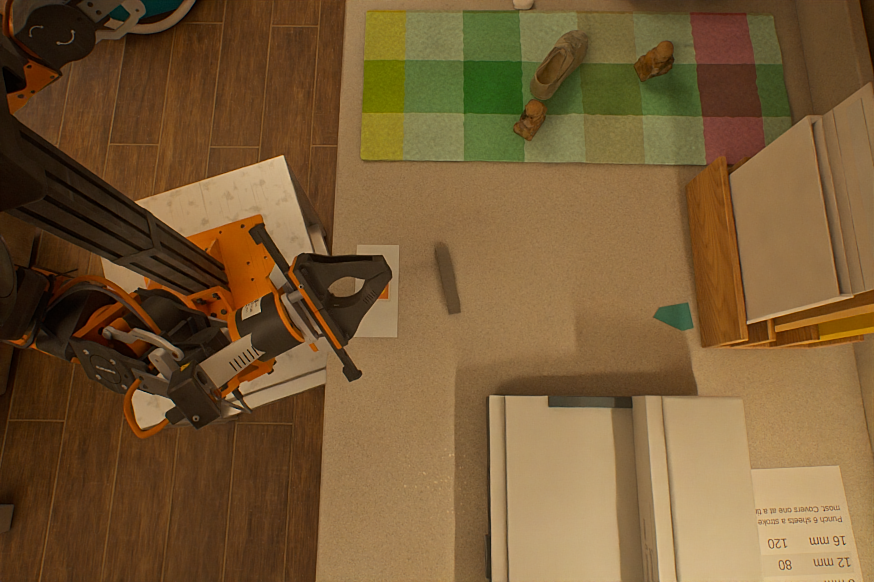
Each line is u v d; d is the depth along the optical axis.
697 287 0.657
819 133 0.486
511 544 0.555
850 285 0.449
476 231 0.679
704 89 0.721
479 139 0.704
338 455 0.618
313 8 1.810
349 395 0.633
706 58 0.729
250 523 1.444
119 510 1.451
